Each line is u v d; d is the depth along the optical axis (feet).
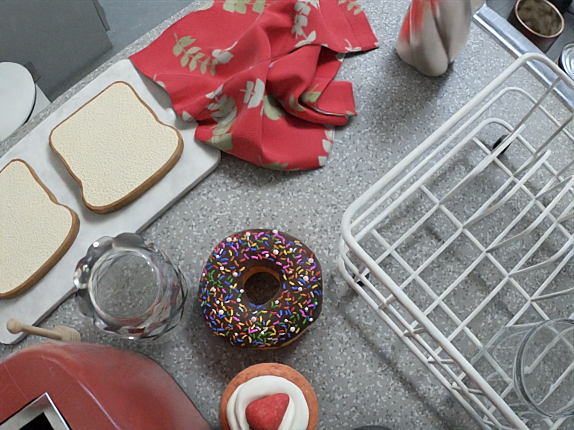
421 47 1.555
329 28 1.737
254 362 1.409
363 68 1.703
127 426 0.794
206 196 1.557
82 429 0.768
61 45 4.669
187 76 1.622
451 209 1.550
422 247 1.513
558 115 1.661
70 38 4.687
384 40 1.741
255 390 1.177
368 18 1.771
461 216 1.543
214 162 1.553
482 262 1.499
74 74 5.134
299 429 1.163
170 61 1.699
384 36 1.746
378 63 1.710
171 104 1.615
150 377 1.125
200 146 1.569
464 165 1.596
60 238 1.432
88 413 0.777
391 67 1.706
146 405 0.931
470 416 1.361
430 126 1.637
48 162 1.553
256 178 1.576
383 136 1.624
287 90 1.591
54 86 5.041
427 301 1.463
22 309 1.408
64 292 1.426
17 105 3.653
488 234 1.526
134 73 1.653
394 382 1.393
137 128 1.541
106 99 1.573
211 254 1.370
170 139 1.529
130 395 0.896
